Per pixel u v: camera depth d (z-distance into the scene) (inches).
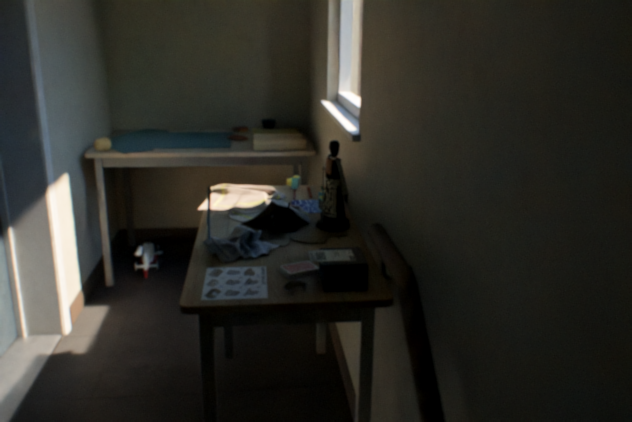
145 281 132.64
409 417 56.09
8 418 85.92
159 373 97.72
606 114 23.95
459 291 41.63
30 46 94.96
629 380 22.78
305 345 106.99
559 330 27.97
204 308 55.48
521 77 31.46
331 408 89.43
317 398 91.78
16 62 95.22
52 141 104.68
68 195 113.15
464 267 40.55
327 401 91.08
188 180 153.62
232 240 69.70
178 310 119.39
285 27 145.61
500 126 34.24
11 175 100.09
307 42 147.18
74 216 116.68
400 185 57.94
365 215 76.62
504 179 33.82
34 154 99.54
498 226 34.76
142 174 151.89
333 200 75.40
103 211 124.79
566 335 27.35
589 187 25.26
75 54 119.16
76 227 117.86
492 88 35.29
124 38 142.30
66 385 94.09
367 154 74.55
